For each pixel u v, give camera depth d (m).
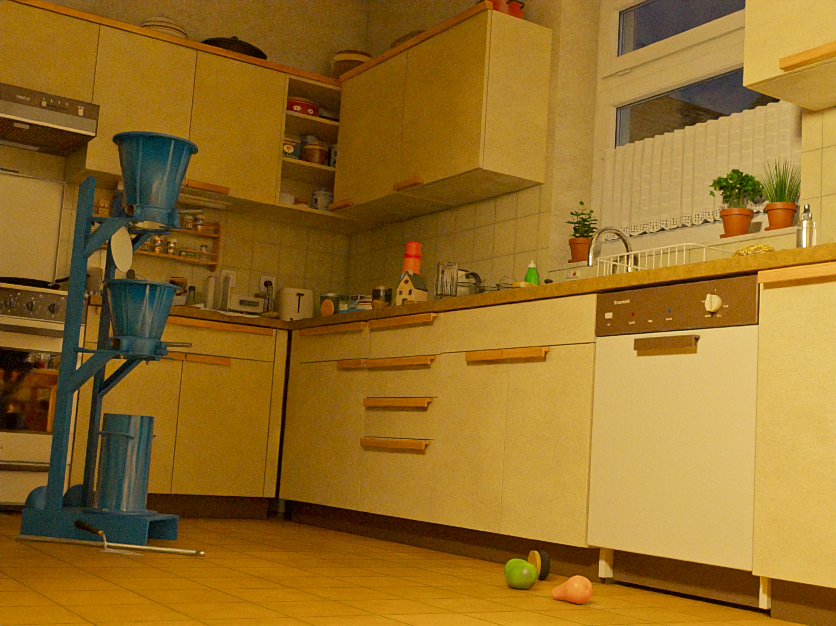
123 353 3.489
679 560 2.951
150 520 3.416
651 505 2.943
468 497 3.635
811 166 3.356
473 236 4.838
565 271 4.278
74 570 2.684
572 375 3.271
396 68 4.933
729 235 3.611
